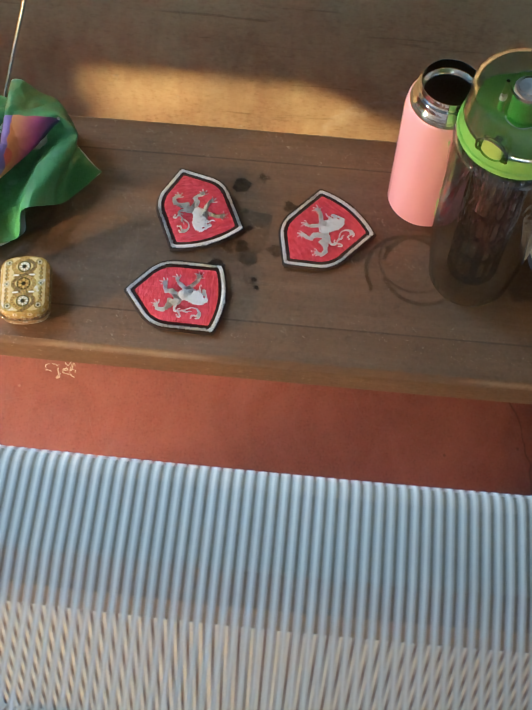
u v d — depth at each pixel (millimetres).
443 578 535
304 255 986
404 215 1002
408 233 1004
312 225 1002
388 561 539
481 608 533
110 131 1060
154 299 964
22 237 1000
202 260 989
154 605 557
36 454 579
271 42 1432
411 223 1006
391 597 535
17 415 1510
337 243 992
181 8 1395
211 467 1475
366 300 969
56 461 572
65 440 1493
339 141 1056
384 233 1004
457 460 1481
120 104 1572
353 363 939
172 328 950
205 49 1456
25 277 955
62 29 1449
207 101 1548
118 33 1446
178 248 990
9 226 1001
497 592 531
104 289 974
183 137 1057
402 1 1346
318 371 940
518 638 523
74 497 555
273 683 810
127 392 1529
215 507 553
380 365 938
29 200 977
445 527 548
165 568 537
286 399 1525
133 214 1013
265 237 1001
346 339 950
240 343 948
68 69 1517
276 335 952
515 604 532
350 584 533
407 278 981
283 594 539
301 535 546
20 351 964
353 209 1011
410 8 1354
